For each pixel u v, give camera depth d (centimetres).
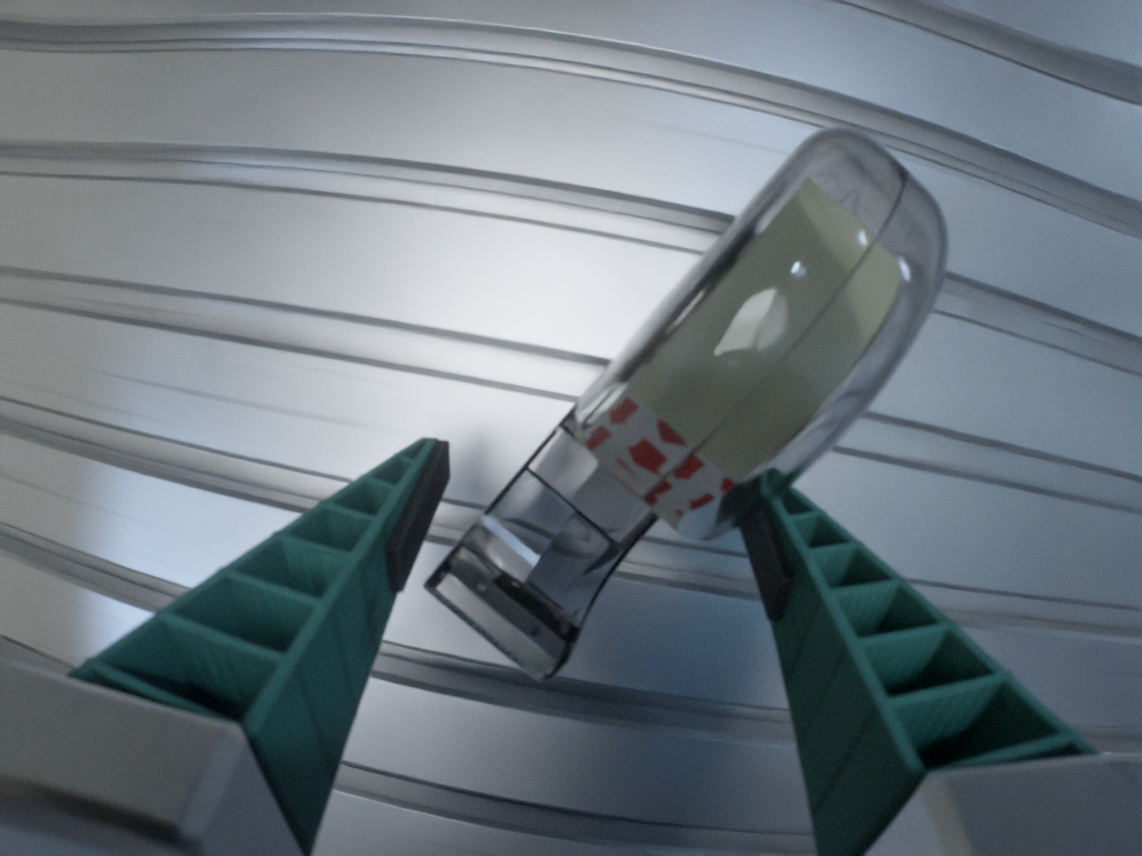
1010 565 13.7
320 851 14.8
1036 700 5.0
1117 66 12.7
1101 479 14.6
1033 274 13.1
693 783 14.3
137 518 14.3
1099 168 12.8
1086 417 13.3
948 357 13.4
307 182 14.8
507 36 13.4
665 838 14.9
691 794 14.3
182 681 6.0
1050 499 13.5
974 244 13.1
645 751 14.3
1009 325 14.4
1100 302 13.1
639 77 14.3
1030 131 12.8
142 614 14.5
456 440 13.9
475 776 14.5
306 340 15.0
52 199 13.8
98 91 13.5
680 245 14.6
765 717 15.4
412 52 14.4
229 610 6.7
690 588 14.0
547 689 15.5
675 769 14.3
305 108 13.4
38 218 13.9
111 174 14.9
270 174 14.8
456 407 13.8
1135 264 13.0
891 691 6.6
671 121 13.2
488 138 13.4
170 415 14.1
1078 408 13.3
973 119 12.9
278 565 7.5
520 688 15.1
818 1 12.8
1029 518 13.6
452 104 13.3
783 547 8.5
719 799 14.3
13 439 14.3
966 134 12.9
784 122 13.1
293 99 13.4
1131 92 13.3
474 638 14.2
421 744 14.5
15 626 14.8
